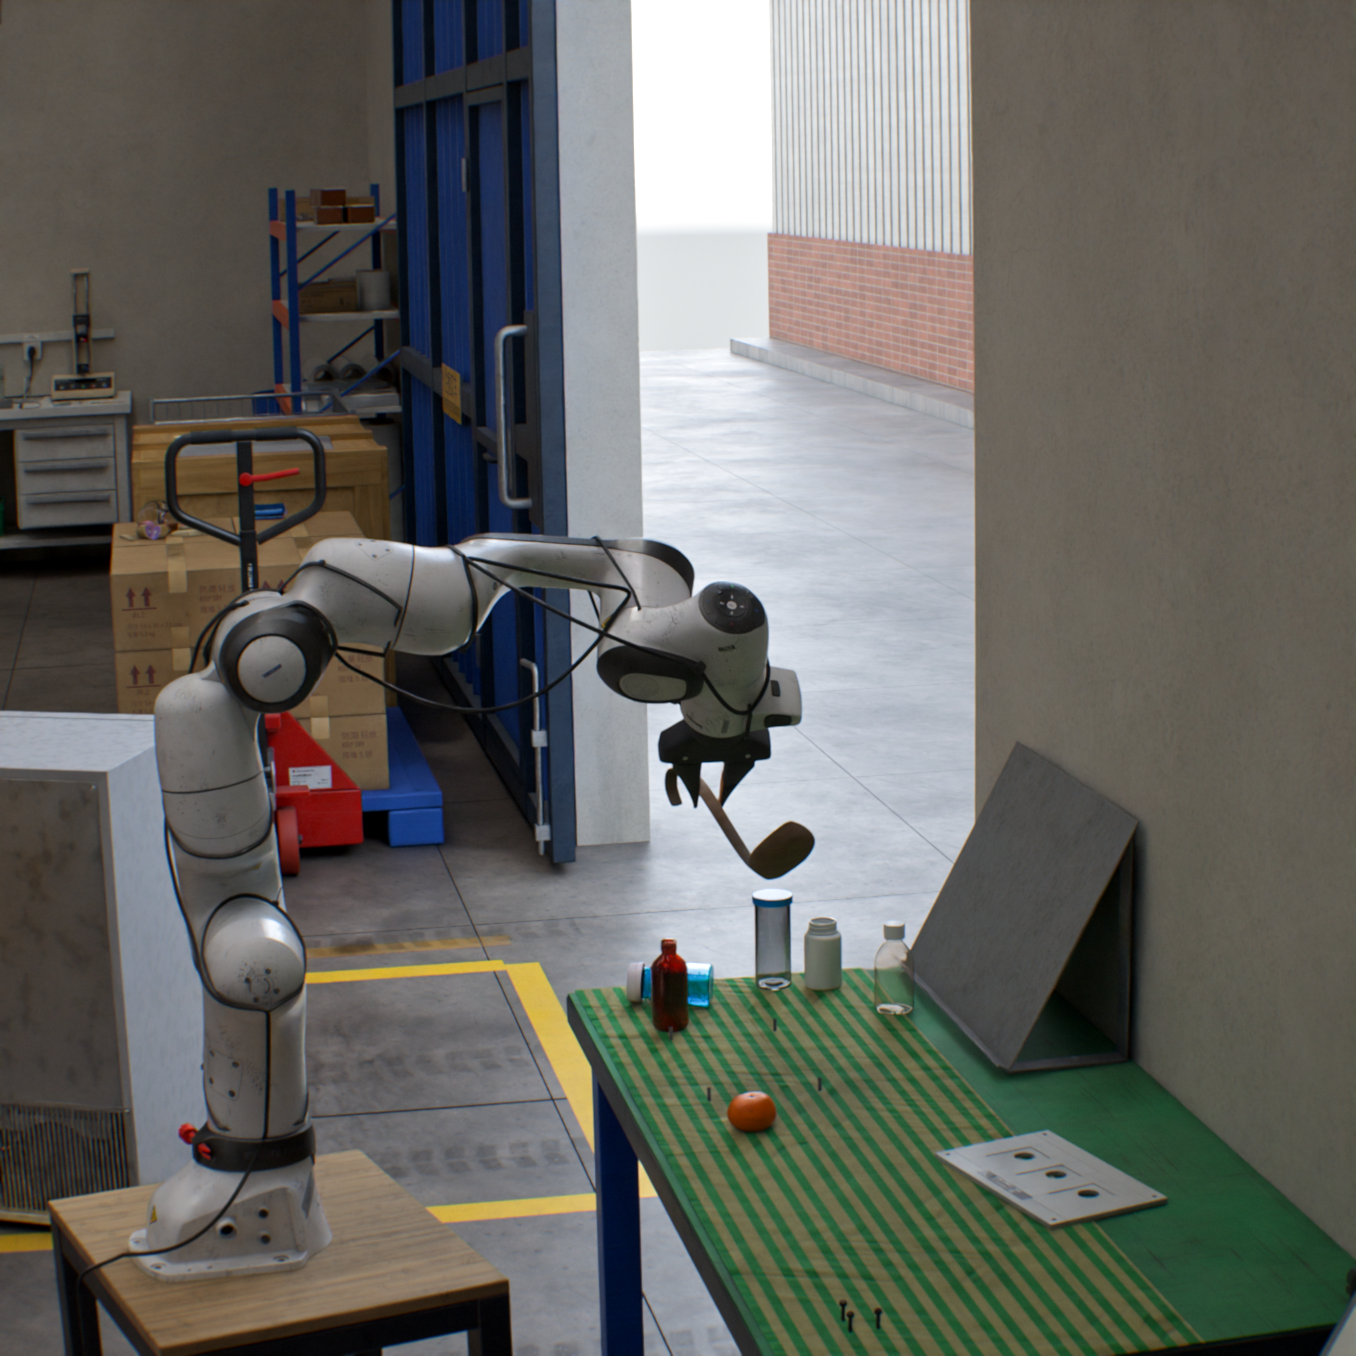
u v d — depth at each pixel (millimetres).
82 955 4566
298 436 6823
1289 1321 2404
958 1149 2851
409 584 2785
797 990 3435
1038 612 3409
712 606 2814
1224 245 2735
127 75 12572
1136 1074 3090
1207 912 2895
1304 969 2644
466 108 8027
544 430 6843
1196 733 2901
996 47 3418
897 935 3317
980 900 3372
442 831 7397
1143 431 3004
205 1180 2849
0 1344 4222
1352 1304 2251
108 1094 4609
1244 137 2660
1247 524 2728
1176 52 2819
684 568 2907
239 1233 2846
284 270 12104
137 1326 2720
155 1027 4703
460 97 8501
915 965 3472
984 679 3651
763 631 2829
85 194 12639
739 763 3030
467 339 8649
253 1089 2835
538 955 6370
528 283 7156
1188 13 2776
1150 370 2969
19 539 12341
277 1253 2862
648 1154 2903
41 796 4523
